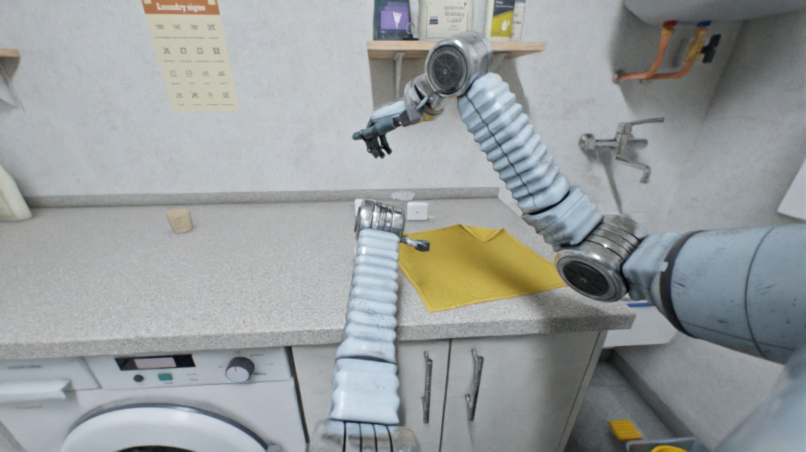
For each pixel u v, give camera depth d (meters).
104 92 0.958
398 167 1.117
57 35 0.891
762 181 0.951
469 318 0.543
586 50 0.996
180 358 0.583
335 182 1.125
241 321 0.537
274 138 1.047
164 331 0.515
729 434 0.108
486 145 0.408
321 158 1.086
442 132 1.075
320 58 0.957
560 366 0.638
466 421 0.694
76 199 1.073
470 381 0.639
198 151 1.049
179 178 1.083
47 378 0.585
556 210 0.396
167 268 0.701
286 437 0.708
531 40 0.974
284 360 0.603
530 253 0.760
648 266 0.338
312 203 1.115
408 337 0.542
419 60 0.977
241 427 0.660
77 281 0.653
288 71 0.966
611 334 1.072
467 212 1.027
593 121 1.092
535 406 0.687
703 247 0.304
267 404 0.658
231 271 0.689
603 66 1.019
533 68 1.008
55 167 1.041
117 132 1.008
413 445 0.243
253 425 0.692
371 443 0.237
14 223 0.948
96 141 1.016
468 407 0.674
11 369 0.570
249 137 1.041
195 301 0.590
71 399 0.616
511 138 0.386
